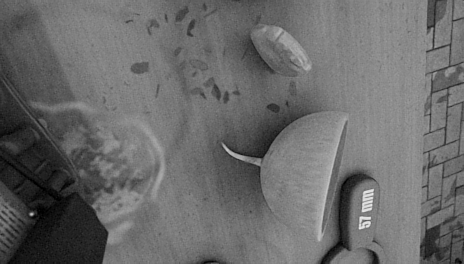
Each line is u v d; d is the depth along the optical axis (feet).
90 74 0.493
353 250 0.779
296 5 0.566
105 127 0.525
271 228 0.707
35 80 0.472
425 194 4.970
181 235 0.637
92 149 0.529
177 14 0.504
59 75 0.480
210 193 0.628
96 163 0.538
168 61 0.525
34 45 0.458
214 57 0.547
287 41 0.446
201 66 0.542
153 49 0.511
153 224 0.609
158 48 0.513
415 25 0.662
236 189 0.645
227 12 0.531
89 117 0.512
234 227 0.673
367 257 0.845
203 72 0.549
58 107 0.493
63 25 0.461
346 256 0.817
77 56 0.480
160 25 0.504
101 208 0.566
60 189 0.509
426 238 5.339
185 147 0.581
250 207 0.671
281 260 0.747
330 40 0.609
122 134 0.537
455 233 5.560
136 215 0.592
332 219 0.760
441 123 4.596
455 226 5.497
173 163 0.583
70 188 0.506
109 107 0.517
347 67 0.640
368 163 0.741
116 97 0.516
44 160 0.483
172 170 0.587
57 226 0.329
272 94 0.605
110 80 0.505
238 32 0.547
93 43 0.481
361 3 0.606
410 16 0.651
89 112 0.510
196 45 0.531
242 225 0.678
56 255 0.294
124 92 0.517
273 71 0.588
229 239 0.679
